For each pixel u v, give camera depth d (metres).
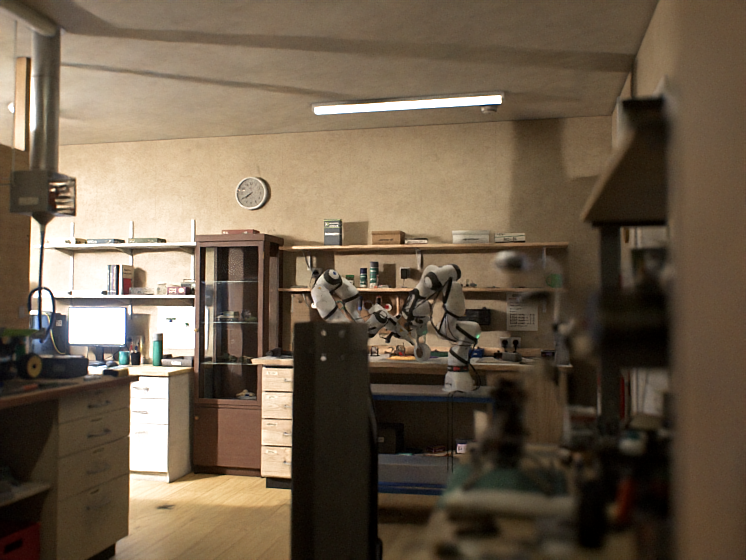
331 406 2.518
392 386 4.096
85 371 3.315
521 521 1.494
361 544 2.445
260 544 3.510
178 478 4.817
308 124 5.025
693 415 0.672
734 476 0.527
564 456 2.137
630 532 1.425
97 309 5.392
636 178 1.496
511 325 4.851
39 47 3.225
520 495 1.672
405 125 5.041
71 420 2.946
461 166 4.976
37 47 3.226
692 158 0.672
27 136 3.675
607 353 1.105
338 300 5.117
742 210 0.503
